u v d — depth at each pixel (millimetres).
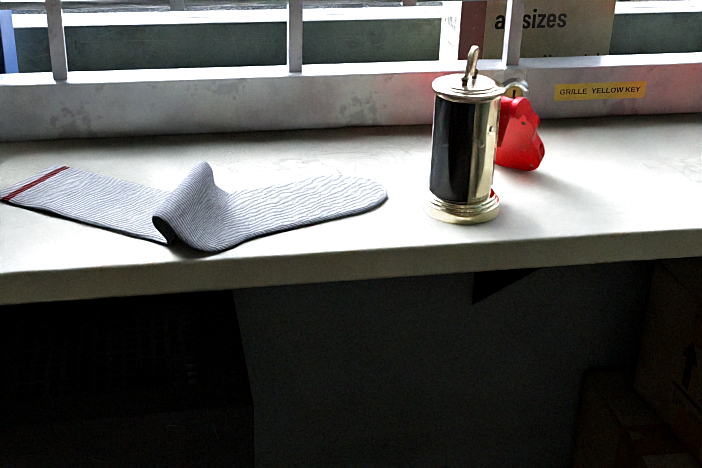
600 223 784
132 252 720
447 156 763
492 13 1012
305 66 938
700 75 989
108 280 706
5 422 817
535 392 1194
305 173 852
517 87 956
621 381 1160
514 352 1163
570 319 1158
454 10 1023
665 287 1063
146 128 908
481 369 1165
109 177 825
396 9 1140
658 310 1081
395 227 767
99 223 753
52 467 837
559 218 789
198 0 880
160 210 709
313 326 1097
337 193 809
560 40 1039
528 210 801
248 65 1097
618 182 854
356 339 1115
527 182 849
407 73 931
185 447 853
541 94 966
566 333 1165
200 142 907
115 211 770
